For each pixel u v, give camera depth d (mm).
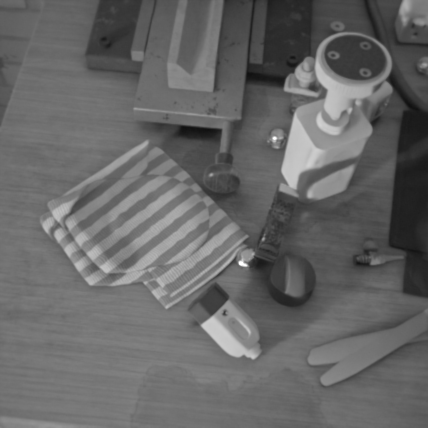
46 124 603
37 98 618
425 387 488
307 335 506
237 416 471
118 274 520
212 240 539
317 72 448
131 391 477
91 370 484
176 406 473
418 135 609
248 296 521
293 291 493
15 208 554
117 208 540
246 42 614
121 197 546
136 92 628
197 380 483
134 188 552
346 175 550
